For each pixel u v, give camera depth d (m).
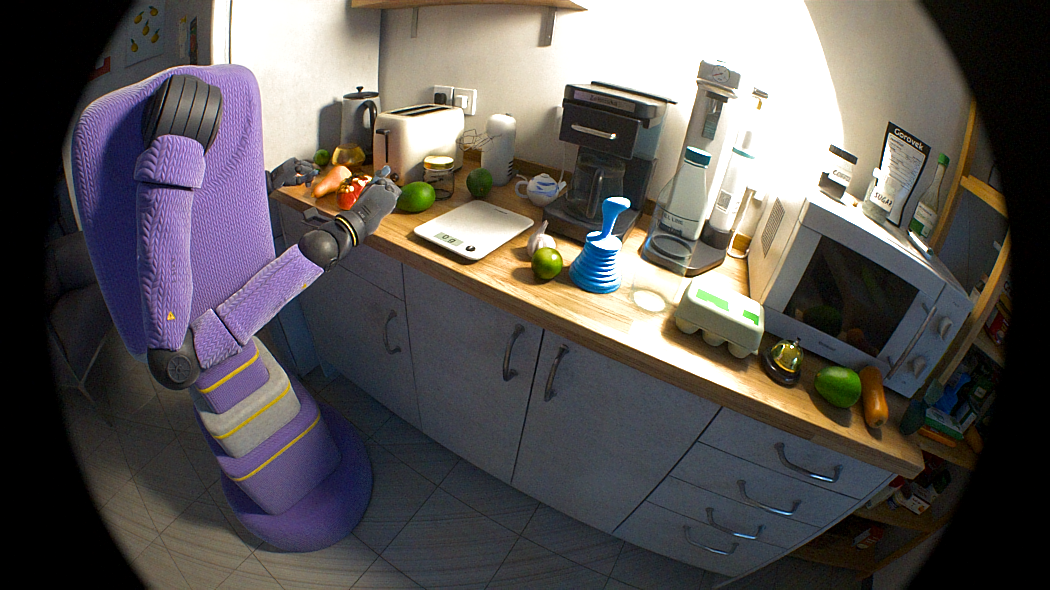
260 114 0.438
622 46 0.811
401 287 0.831
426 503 1.100
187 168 0.290
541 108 1.005
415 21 1.025
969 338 0.347
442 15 0.981
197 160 0.304
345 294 0.992
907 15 0.350
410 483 1.151
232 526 0.817
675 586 0.905
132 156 0.267
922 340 0.411
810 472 0.474
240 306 0.417
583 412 0.731
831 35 0.524
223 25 0.579
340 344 1.182
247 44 0.681
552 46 0.894
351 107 0.964
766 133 0.741
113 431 0.832
